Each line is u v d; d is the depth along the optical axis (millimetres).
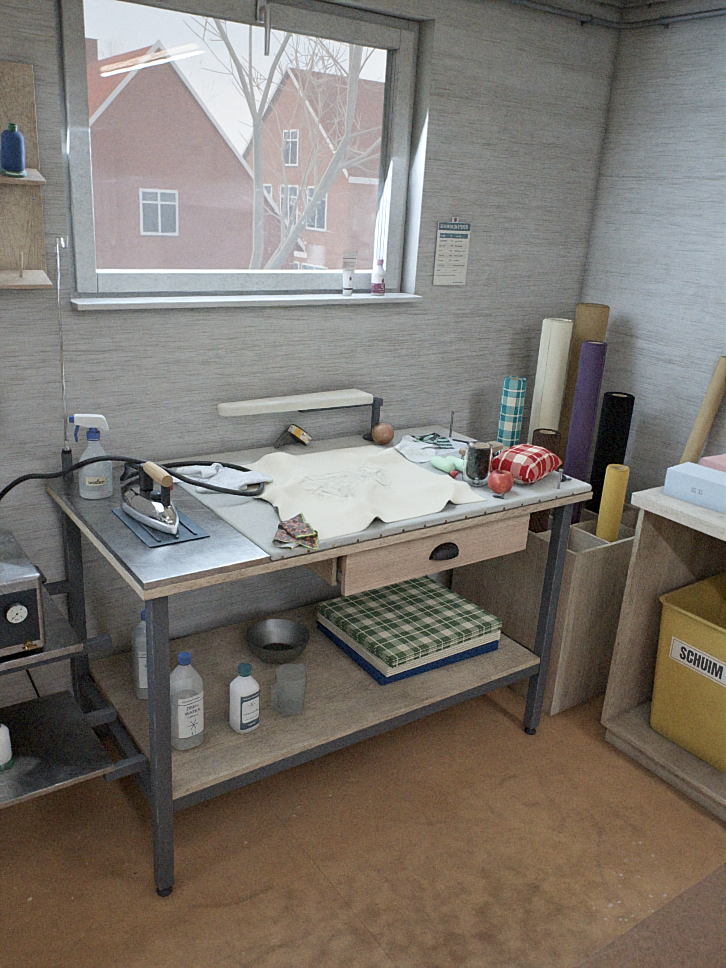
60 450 2271
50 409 2221
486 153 2789
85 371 2243
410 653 2462
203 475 2282
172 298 2331
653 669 2777
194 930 1962
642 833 2358
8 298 2076
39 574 1878
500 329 3079
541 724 2827
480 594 3086
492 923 2032
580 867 2223
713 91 2707
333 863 2184
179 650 2576
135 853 2177
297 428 2617
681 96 2801
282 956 1910
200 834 2254
